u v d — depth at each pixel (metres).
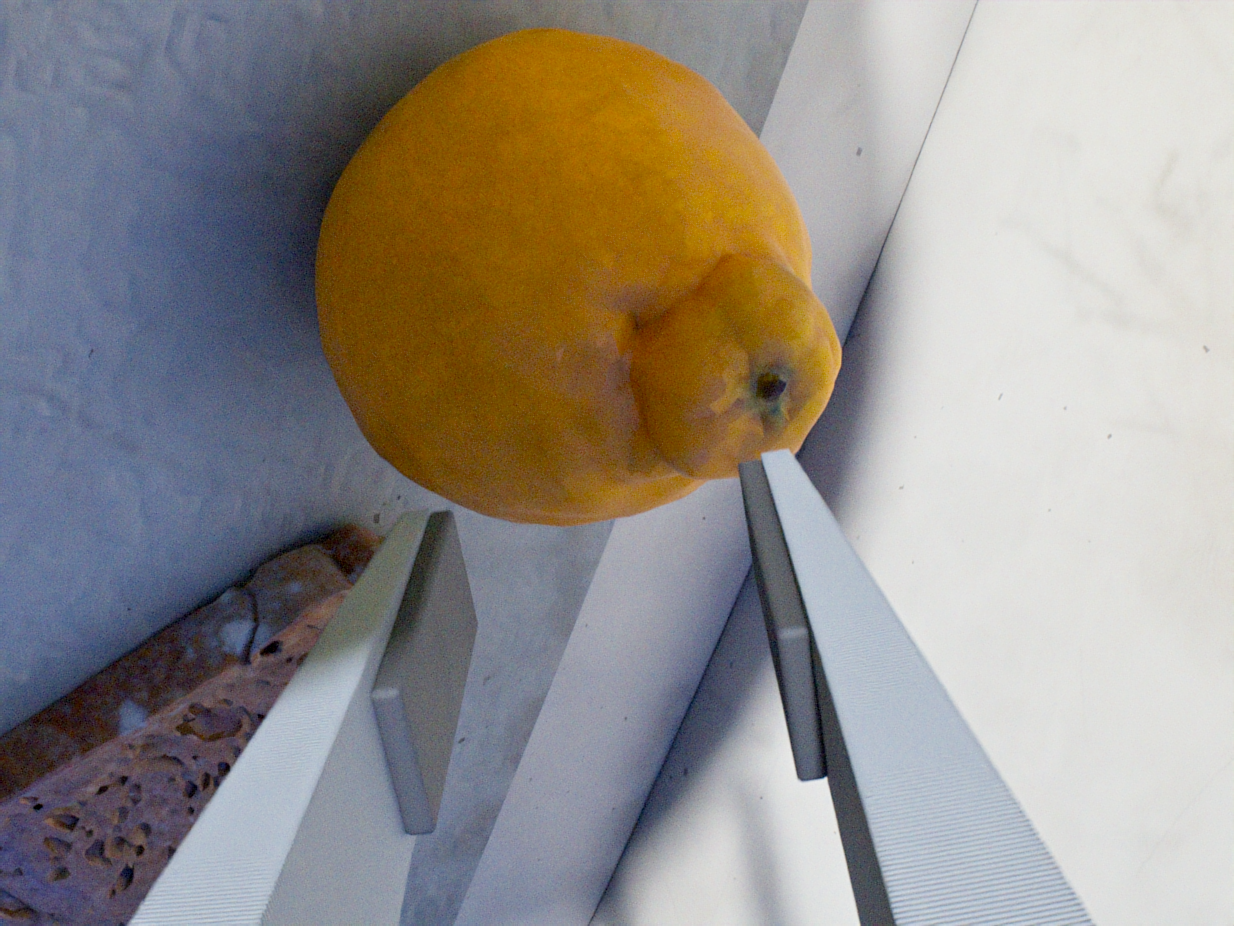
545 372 0.180
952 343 0.290
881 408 0.303
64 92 0.195
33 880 0.237
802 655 0.088
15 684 0.234
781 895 0.316
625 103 0.187
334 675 0.091
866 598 0.086
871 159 0.289
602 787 0.338
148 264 0.214
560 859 0.343
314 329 0.235
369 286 0.191
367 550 0.245
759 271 0.176
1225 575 0.239
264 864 0.069
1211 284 0.244
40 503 0.222
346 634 0.098
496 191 0.183
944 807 0.062
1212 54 0.245
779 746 0.320
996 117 0.283
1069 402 0.267
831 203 0.288
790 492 0.107
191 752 0.243
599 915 0.363
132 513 0.232
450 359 0.184
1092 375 0.263
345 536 0.249
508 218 0.181
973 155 0.287
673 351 0.174
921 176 0.298
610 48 0.200
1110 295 0.261
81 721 0.234
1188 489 0.246
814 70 0.270
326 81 0.216
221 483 0.238
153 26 0.198
